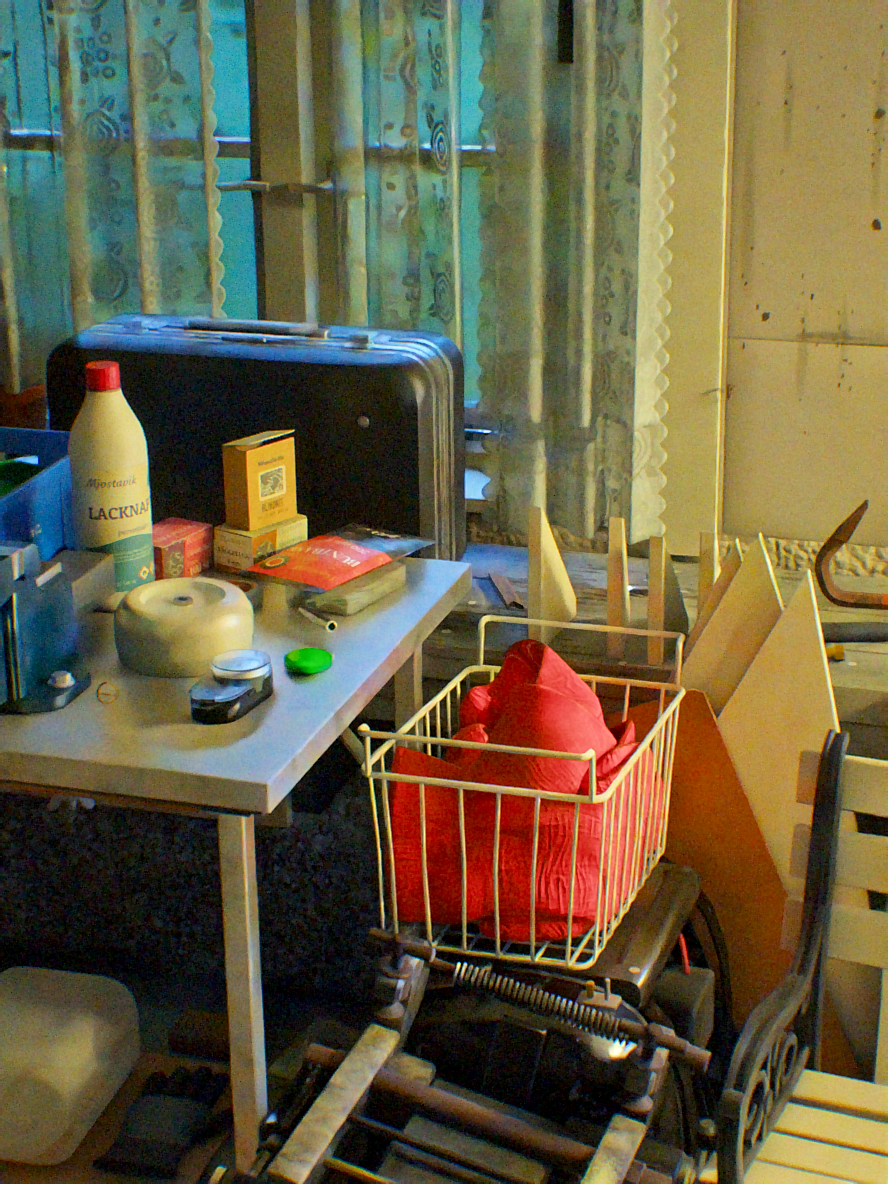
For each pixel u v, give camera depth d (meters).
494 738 2.418
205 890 3.500
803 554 3.028
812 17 2.793
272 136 3.210
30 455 3.156
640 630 2.684
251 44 3.235
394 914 2.416
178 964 3.563
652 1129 2.372
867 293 2.886
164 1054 2.783
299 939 3.478
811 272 2.898
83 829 3.533
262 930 3.495
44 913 3.608
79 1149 2.586
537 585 2.737
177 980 3.543
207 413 2.828
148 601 2.371
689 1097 2.468
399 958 2.299
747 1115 2.331
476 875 2.417
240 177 3.337
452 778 2.492
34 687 2.261
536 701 2.398
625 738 2.490
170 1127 2.590
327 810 3.384
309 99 3.218
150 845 3.505
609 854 2.380
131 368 2.839
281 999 3.485
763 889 2.696
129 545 2.481
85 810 3.520
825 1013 2.711
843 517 2.993
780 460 2.993
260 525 2.610
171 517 2.655
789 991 2.424
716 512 3.033
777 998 2.414
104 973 3.567
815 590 2.955
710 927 2.694
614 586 2.705
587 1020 2.328
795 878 2.686
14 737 2.182
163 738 2.176
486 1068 2.374
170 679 2.318
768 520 3.026
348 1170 2.186
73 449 2.456
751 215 2.897
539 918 2.394
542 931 2.393
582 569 3.044
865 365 2.916
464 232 3.258
